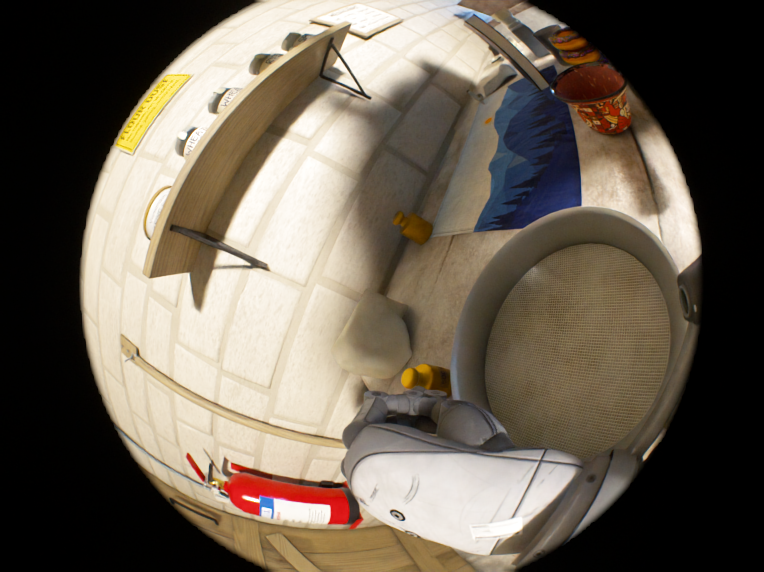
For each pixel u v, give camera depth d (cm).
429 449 6.5
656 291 6.7
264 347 39.9
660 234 7.0
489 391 18.3
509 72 33.4
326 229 43.3
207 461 31.2
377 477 6.3
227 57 20.9
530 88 26.7
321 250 43.7
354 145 43.3
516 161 26.9
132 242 22.1
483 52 58.5
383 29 38.6
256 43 23.4
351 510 36.4
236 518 29.0
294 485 38.0
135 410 19.2
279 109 31.6
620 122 7.6
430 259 39.1
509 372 17.4
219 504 29.1
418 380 21.3
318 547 34.9
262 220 37.9
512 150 28.4
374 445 7.3
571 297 14.6
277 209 38.7
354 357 33.3
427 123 50.0
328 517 31.9
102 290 15.3
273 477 40.8
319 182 41.5
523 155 25.7
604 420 7.4
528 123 25.9
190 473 26.5
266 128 32.6
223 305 35.7
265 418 40.8
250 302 38.1
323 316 45.1
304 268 42.3
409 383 21.0
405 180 49.2
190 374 32.0
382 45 40.2
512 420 14.6
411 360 31.8
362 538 49.5
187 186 18.4
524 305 19.0
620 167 10.6
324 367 46.0
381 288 50.0
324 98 38.1
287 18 22.9
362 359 33.0
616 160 11.0
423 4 40.1
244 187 34.9
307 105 36.8
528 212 22.5
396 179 48.3
